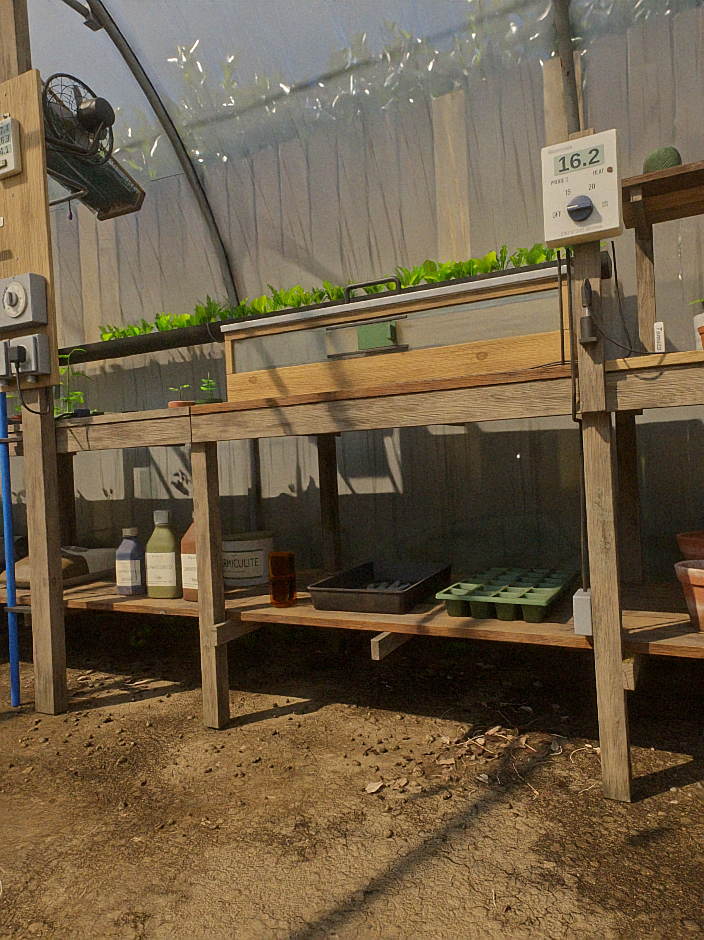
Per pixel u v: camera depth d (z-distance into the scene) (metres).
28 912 0.936
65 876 1.011
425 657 1.988
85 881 0.996
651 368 1.097
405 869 0.980
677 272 1.950
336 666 1.950
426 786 1.223
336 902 0.919
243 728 1.533
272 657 2.089
